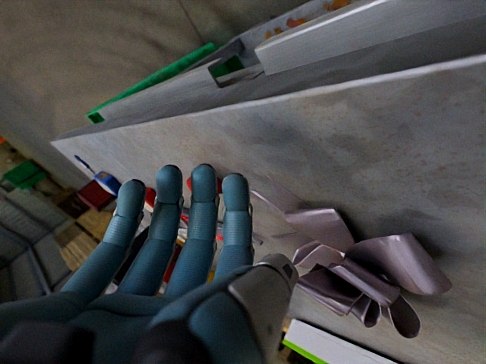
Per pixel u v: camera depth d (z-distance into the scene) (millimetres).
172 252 142
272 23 703
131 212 130
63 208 10033
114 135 279
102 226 7736
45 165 10355
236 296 65
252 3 894
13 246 13652
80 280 108
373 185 121
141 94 377
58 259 11231
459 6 130
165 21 1177
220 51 752
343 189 135
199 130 173
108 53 1644
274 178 164
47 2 1605
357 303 169
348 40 170
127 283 115
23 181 11581
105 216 8275
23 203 13747
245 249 135
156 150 243
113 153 335
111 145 314
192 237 145
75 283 107
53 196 14517
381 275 165
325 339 374
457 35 82
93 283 109
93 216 9640
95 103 2400
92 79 2057
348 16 160
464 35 80
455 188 99
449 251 125
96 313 85
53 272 10491
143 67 1542
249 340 56
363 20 157
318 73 114
